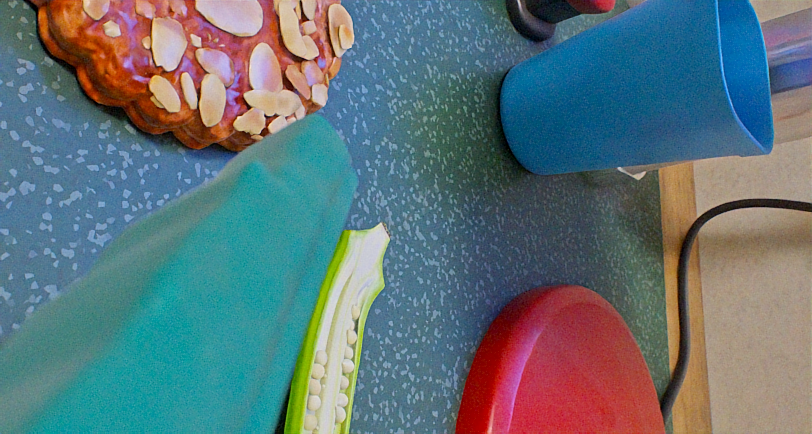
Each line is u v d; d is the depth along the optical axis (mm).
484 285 313
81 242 183
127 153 196
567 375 316
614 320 361
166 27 189
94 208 187
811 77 322
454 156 310
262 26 215
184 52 195
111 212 190
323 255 83
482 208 320
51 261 177
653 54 289
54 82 184
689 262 504
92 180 187
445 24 319
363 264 241
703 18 277
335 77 261
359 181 263
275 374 61
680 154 309
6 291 168
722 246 521
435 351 282
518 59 364
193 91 194
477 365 296
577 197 390
